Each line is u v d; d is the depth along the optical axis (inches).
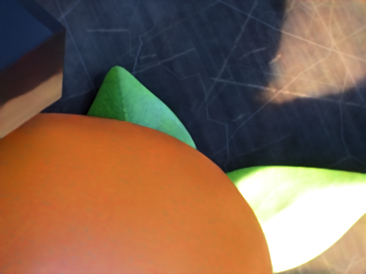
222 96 7.81
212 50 7.79
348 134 7.49
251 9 7.63
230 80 7.77
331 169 7.57
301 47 7.53
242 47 7.70
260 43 7.64
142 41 7.99
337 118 7.50
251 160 7.79
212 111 7.85
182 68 7.90
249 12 7.64
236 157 7.83
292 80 7.59
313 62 7.51
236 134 7.81
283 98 7.63
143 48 7.99
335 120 7.51
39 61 2.51
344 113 7.48
